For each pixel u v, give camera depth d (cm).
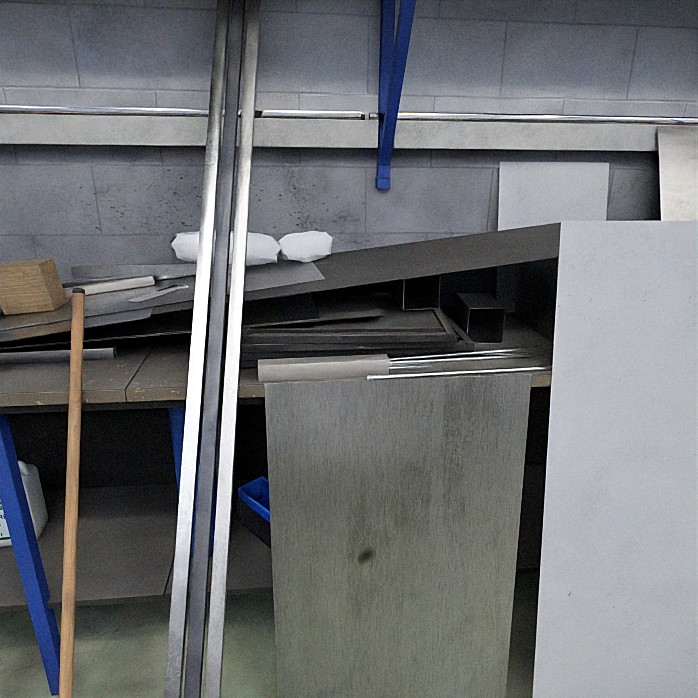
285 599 133.4
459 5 151.1
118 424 182.5
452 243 159.5
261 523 162.0
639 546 137.8
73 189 157.1
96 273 150.0
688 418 132.8
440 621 140.0
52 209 158.4
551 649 140.5
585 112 165.0
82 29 143.5
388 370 125.0
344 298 150.0
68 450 111.8
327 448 125.0
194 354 116.4
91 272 149.9
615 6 155.5
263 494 175.9
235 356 117.5
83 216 160.0
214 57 130.5
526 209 170.4
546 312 150.0
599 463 132.3
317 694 141.2
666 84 164.7
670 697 147.5
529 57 157.8
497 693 147.7
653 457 133.7
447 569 136.4
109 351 132.2
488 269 179.4
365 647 139.4
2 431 123.0
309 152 160.5
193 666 104.4
